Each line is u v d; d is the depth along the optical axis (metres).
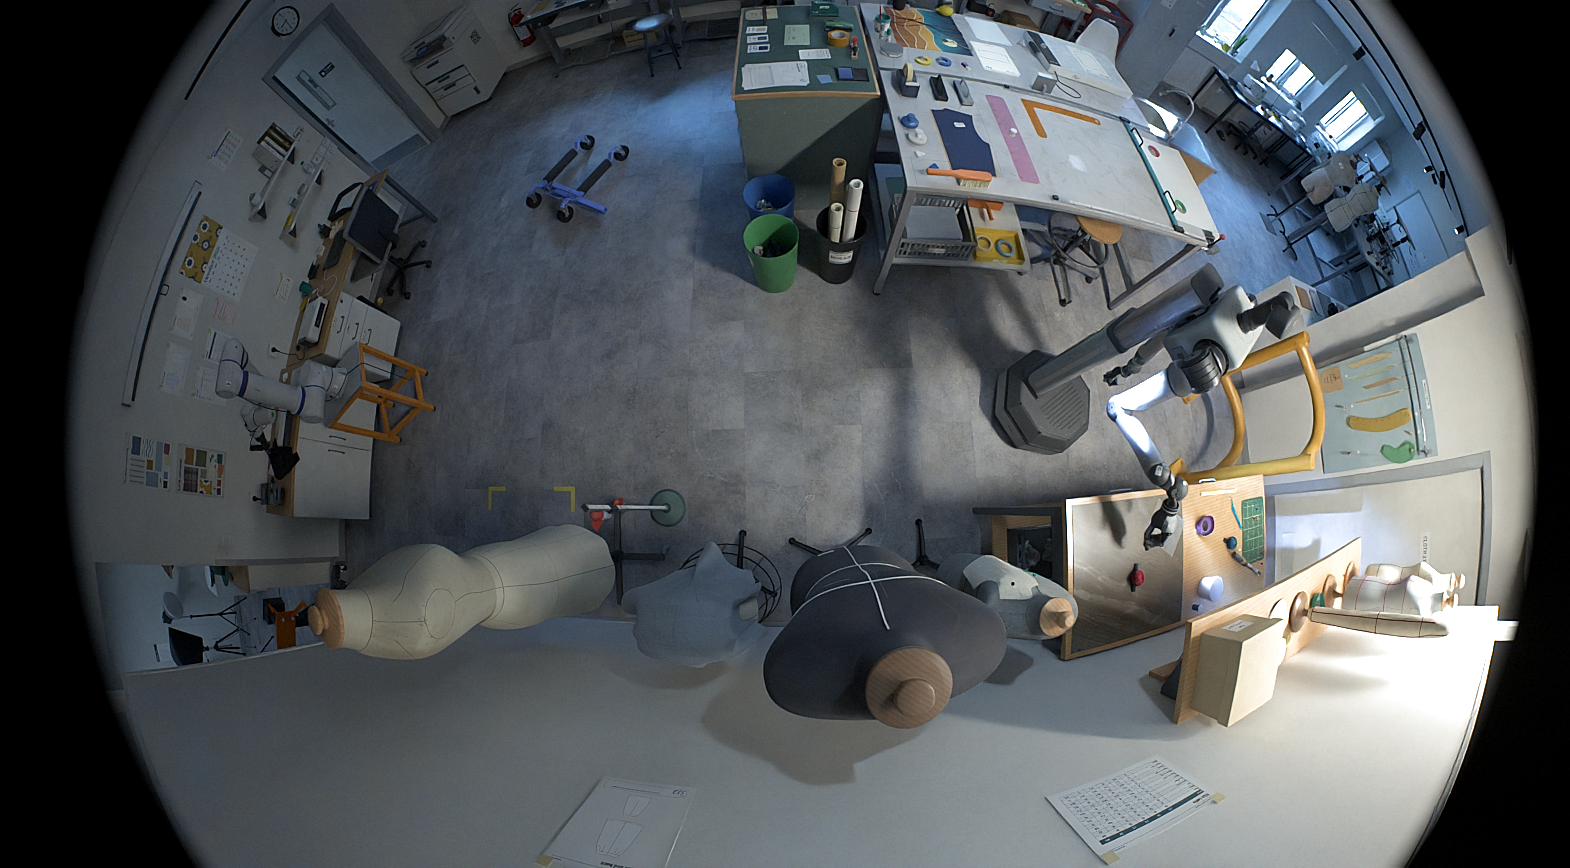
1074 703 0.884
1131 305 2.300
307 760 0.324
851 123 1.686
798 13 1.613
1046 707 0.904
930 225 1.909
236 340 0.767
